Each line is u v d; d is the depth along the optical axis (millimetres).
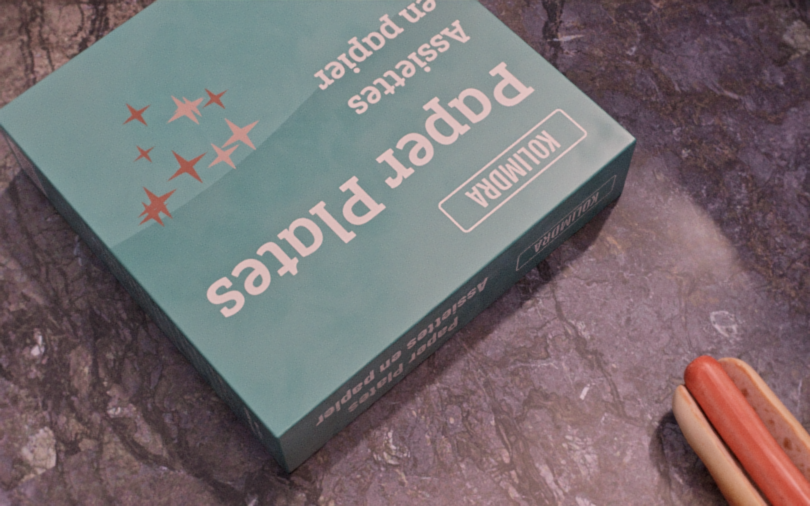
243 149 636
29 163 647
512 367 642
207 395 638
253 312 597
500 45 662
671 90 714
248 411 585
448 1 674
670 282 662
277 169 631
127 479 619
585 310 656
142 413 634
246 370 584
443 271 605
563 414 631
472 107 645
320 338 591
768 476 582
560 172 628
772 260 667
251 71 656
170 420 632
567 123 640
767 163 693
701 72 719
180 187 627
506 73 654
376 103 647
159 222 618
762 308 655
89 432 630
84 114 646
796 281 661
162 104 648
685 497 612
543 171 628
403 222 617
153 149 637
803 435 594
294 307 598
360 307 597
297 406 576
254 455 624
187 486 617
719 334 649
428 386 639
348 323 594
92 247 659
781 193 684
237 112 645
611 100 711
